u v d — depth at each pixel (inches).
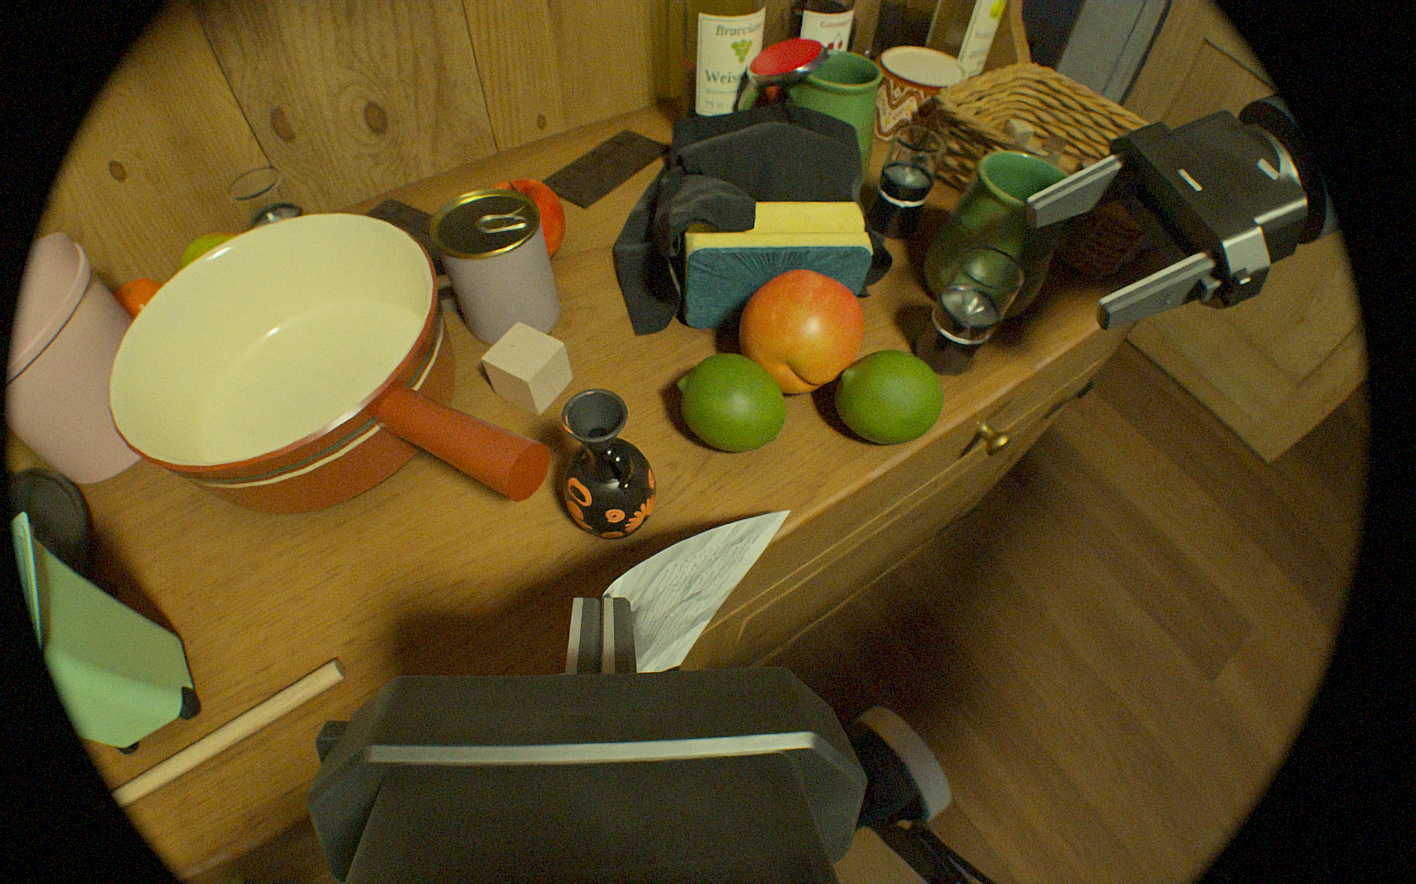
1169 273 10.73
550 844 3.67
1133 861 36.69
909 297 19.21
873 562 33.99
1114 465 55.77
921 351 17.35
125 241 17.42
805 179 18.32
